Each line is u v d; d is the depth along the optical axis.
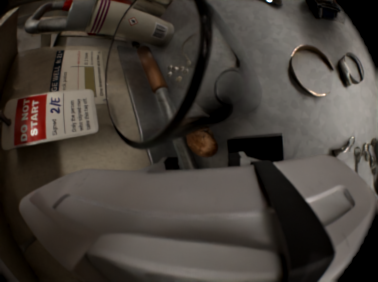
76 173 0.087
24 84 0.116
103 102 0.205
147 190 0.060
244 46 0.130
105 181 0.073
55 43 0.361
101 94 0.207
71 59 0.183
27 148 0.110
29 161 0.109
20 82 0.110
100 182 0.072
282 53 0.097
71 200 0.057
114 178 0.076
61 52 0.170
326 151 0.078
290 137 0.114
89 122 0.148
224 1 0.120
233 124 0.170
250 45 0.124
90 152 0.171
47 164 0.126
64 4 0.138
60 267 0.076
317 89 0.077
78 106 0.144
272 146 0.113
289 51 0.089
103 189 0.064
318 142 0.086
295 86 0.098
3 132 0.068
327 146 0.077
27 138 0.092
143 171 0.083
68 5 0.149
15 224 0.061
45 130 0.110
